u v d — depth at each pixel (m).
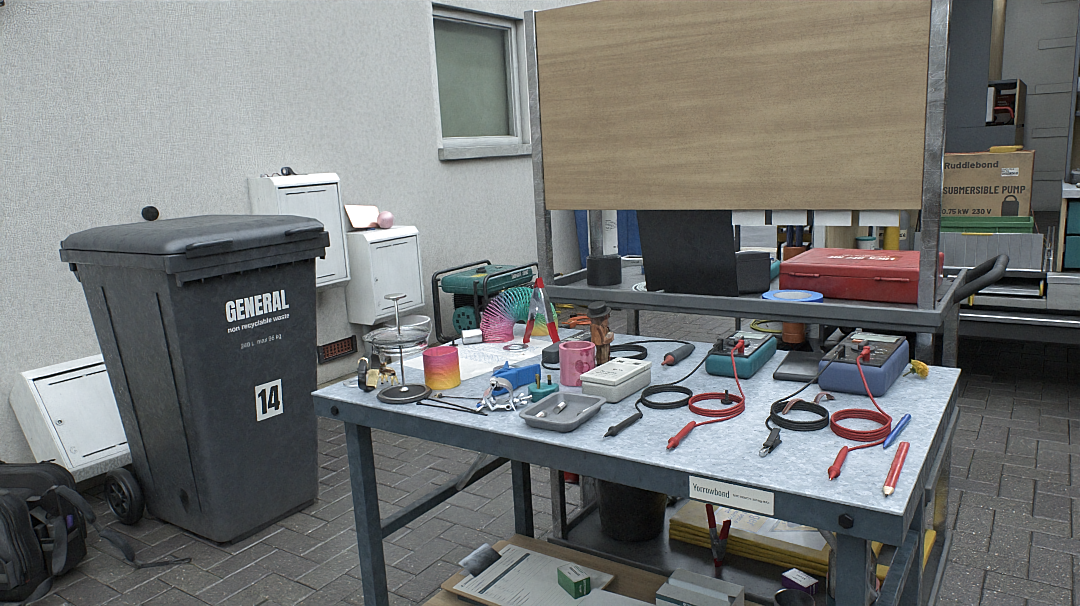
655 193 1.677
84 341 3.157
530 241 5.803
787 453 1.015
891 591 1.184
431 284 4.907
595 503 2.221
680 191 1.643
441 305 5.001
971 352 4.126
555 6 5.875
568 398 1.242
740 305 1.601
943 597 2.002
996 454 2.843
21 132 2.914
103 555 2.459
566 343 1.378
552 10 1.730
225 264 2.279
